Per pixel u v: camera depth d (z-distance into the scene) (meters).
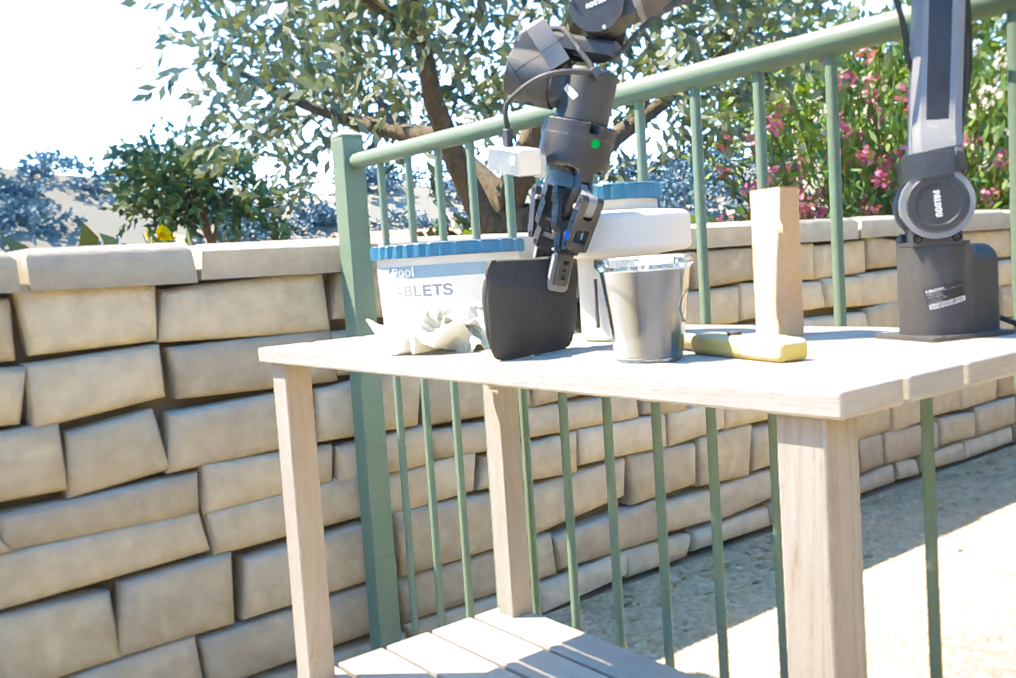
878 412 3.312
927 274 0.875
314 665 1.343
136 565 1.784
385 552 2.018
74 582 1.718
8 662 1.655
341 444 2.066
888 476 3.371
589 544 2.495
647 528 2.628
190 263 1.816
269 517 1.944
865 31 1.039
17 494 1.661
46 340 1.683
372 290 1.986
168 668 1.818
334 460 2.058
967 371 0.725
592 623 2.316
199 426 1.846
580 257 1.077
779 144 7.035
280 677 1.975
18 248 2.759
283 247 1.927
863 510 3.129
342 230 1.972
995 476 3.437
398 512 2.143
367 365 1.104
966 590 2.378
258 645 1.929
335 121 6.158
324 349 1.242
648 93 1.296
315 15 5.327
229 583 1.892
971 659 1.995
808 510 0.661
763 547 2.813
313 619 1.340
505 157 0.955
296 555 1.334
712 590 2.474
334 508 2.032
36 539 1.683
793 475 0.668
